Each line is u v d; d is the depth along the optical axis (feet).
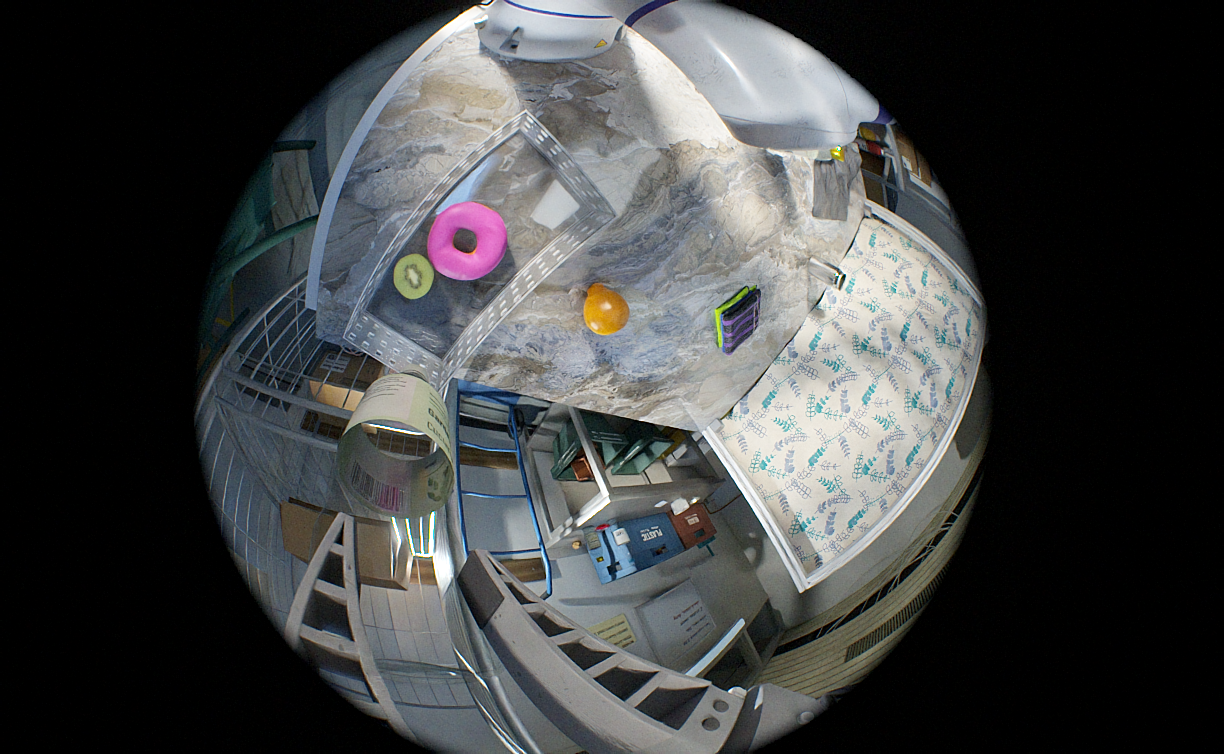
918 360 0.985
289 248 1.384
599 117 0.689
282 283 1.603
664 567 4.663
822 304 2.139
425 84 0.298
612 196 0.989
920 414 0.911
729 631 3.387
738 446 2.704
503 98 0.512
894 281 1.218
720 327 1.784
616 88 0.579
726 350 1.858
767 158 0.925
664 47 0.192
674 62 0.254
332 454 2.559
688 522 4.561
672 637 3.113
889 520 0.883
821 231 1.447
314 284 0.649
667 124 0.754
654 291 1.432
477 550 0.187
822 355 2.088
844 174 0.913
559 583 3.411
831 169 0.930
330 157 0.954
